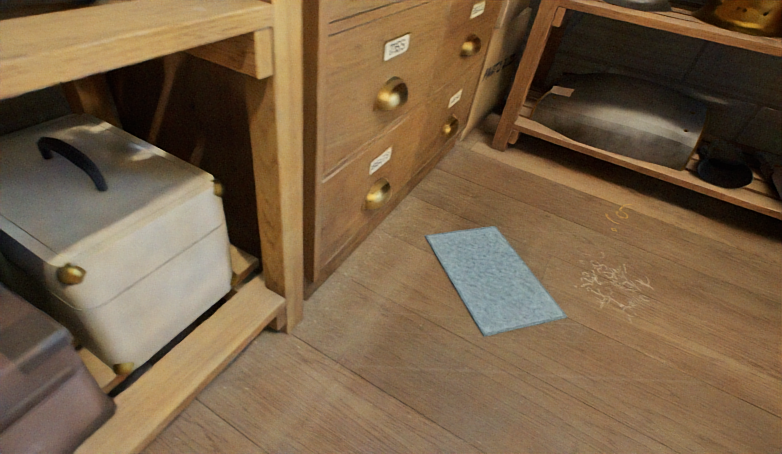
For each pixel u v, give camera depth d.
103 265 0.421
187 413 0.593
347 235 0.761
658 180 1.277
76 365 0.408
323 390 0.643
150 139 0.735
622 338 0.788
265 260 0.612
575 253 0.965
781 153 1.280
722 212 1.177
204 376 0.534
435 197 1.072
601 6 0.984
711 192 1.068
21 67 0.227
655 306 0.863
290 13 0.391
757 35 0.928
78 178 0.497
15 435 0.375
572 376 0.712
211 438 0.572
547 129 1.230
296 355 0.683
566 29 1.393
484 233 0.975
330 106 0.524
